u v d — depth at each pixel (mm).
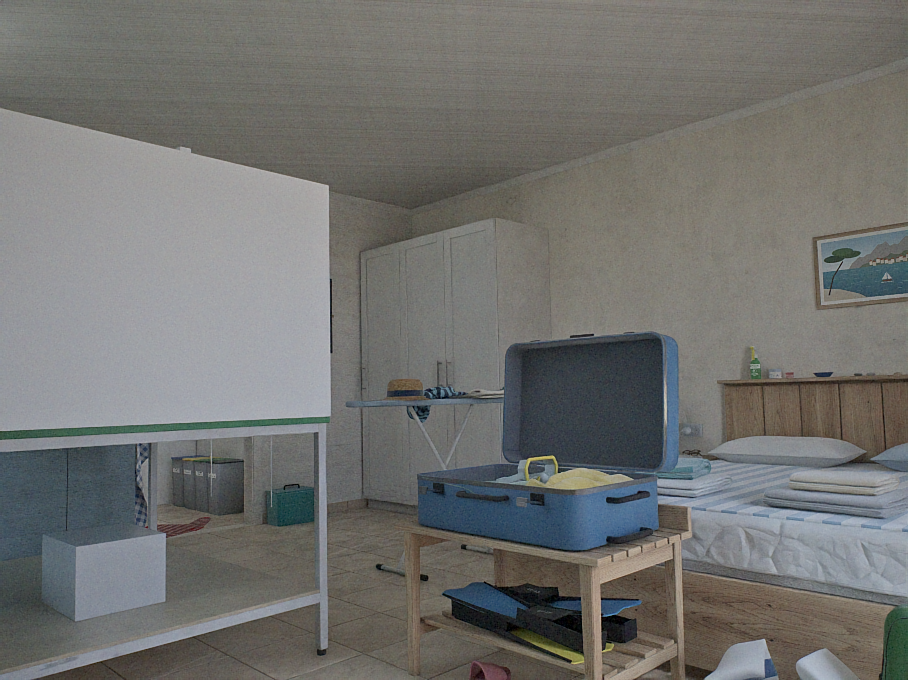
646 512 2087
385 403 3467
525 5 3041
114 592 2281
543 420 2637
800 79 3833
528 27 3225
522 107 4125
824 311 3879
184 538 4670
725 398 4212
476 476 2530
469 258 5005
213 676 2326
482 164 5132
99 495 3866
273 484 5244
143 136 4445
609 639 2086
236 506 5657
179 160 2219
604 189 4923
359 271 5928
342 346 5758
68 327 1959
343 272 5813
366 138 4565
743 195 4222
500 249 4870
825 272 3871
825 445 3421
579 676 2260
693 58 3562
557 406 2599
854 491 2133
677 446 2239
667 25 3234
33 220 1914
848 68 3713
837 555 1944
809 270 3942
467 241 5025
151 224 2143
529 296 5055
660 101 4083
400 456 5452
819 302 3883
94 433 1995
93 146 2038
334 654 2501
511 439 2674
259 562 3936
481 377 4883
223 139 4527
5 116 1883
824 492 2219
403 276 5500
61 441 1942
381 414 5648
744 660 1832
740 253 4223
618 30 3269
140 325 2100
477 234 4957
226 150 4727
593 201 4985
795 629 1993
